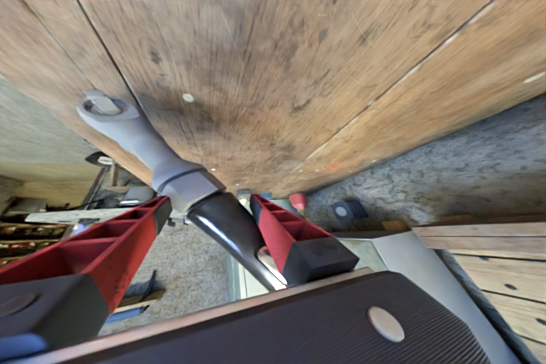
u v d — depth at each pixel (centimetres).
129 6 8.8
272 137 23.3
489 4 10.9
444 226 22.0
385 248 27.3
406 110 20.9
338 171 43.7
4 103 77.2
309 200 76.7
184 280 111.7
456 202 29.7
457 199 29.6
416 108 20.8
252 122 19.5
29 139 102.6
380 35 11.8
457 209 29.7
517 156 23.5
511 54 14.7
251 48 11.6
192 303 105.0
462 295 25.8
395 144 30.9
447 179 31.0
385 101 18.7
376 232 37.1
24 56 10.4
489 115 24.7
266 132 21.9
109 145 20.4
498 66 15.8
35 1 8.2
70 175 156.7
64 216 85.1
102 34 9.8
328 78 14.8
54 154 121.1
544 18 12.0
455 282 27.1
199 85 13.9
